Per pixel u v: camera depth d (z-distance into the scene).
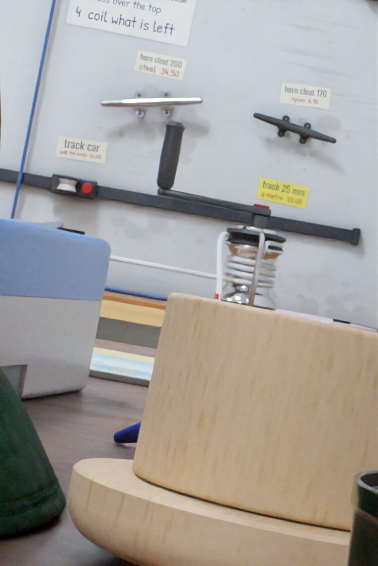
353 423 0.326
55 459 0.504
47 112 3.242
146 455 0.342
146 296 3.121
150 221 3.263
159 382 0.344
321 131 3.291
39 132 3.241
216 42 3.270
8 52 3.234
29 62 3.238
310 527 0.322
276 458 0.324
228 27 3.272
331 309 3.296
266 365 0.326
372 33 3.297
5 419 0.377
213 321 0.332
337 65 3.292
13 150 3.237
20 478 0.367
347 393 0.326
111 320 3.262
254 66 3.277
